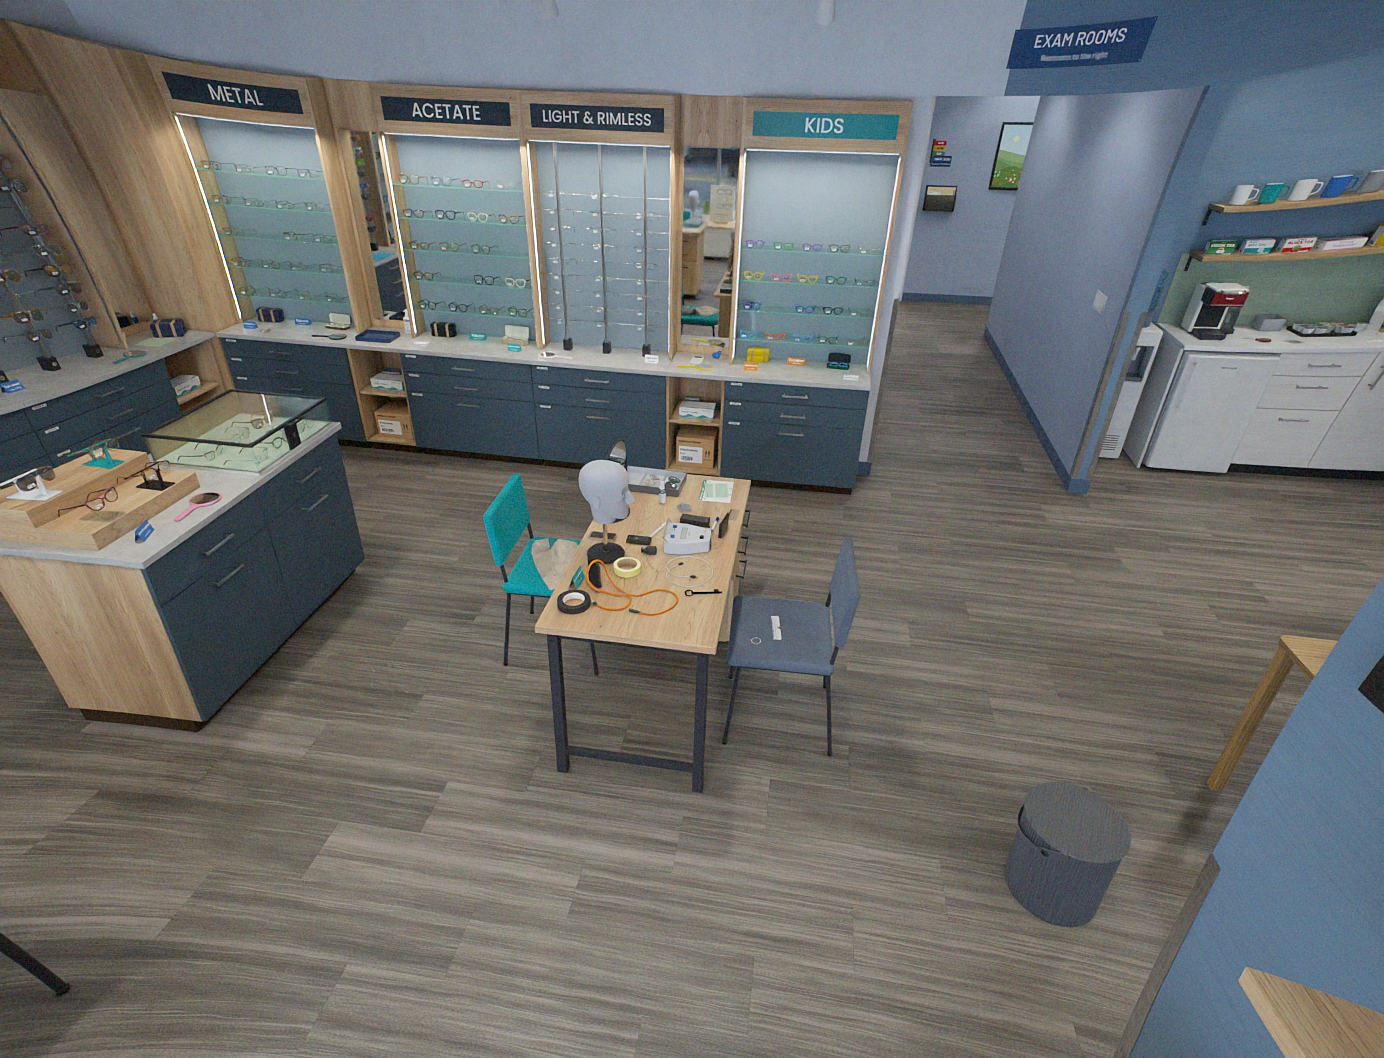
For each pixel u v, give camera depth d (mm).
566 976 2482
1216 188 5233
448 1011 2391
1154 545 4786
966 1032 2376
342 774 3152
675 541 3161
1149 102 4851
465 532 4757
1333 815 1232
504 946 2560
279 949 2552
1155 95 4788
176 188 4988
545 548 3672
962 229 9110
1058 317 5984
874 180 4585
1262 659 3893
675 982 2472
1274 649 3962
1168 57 4146
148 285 5285
